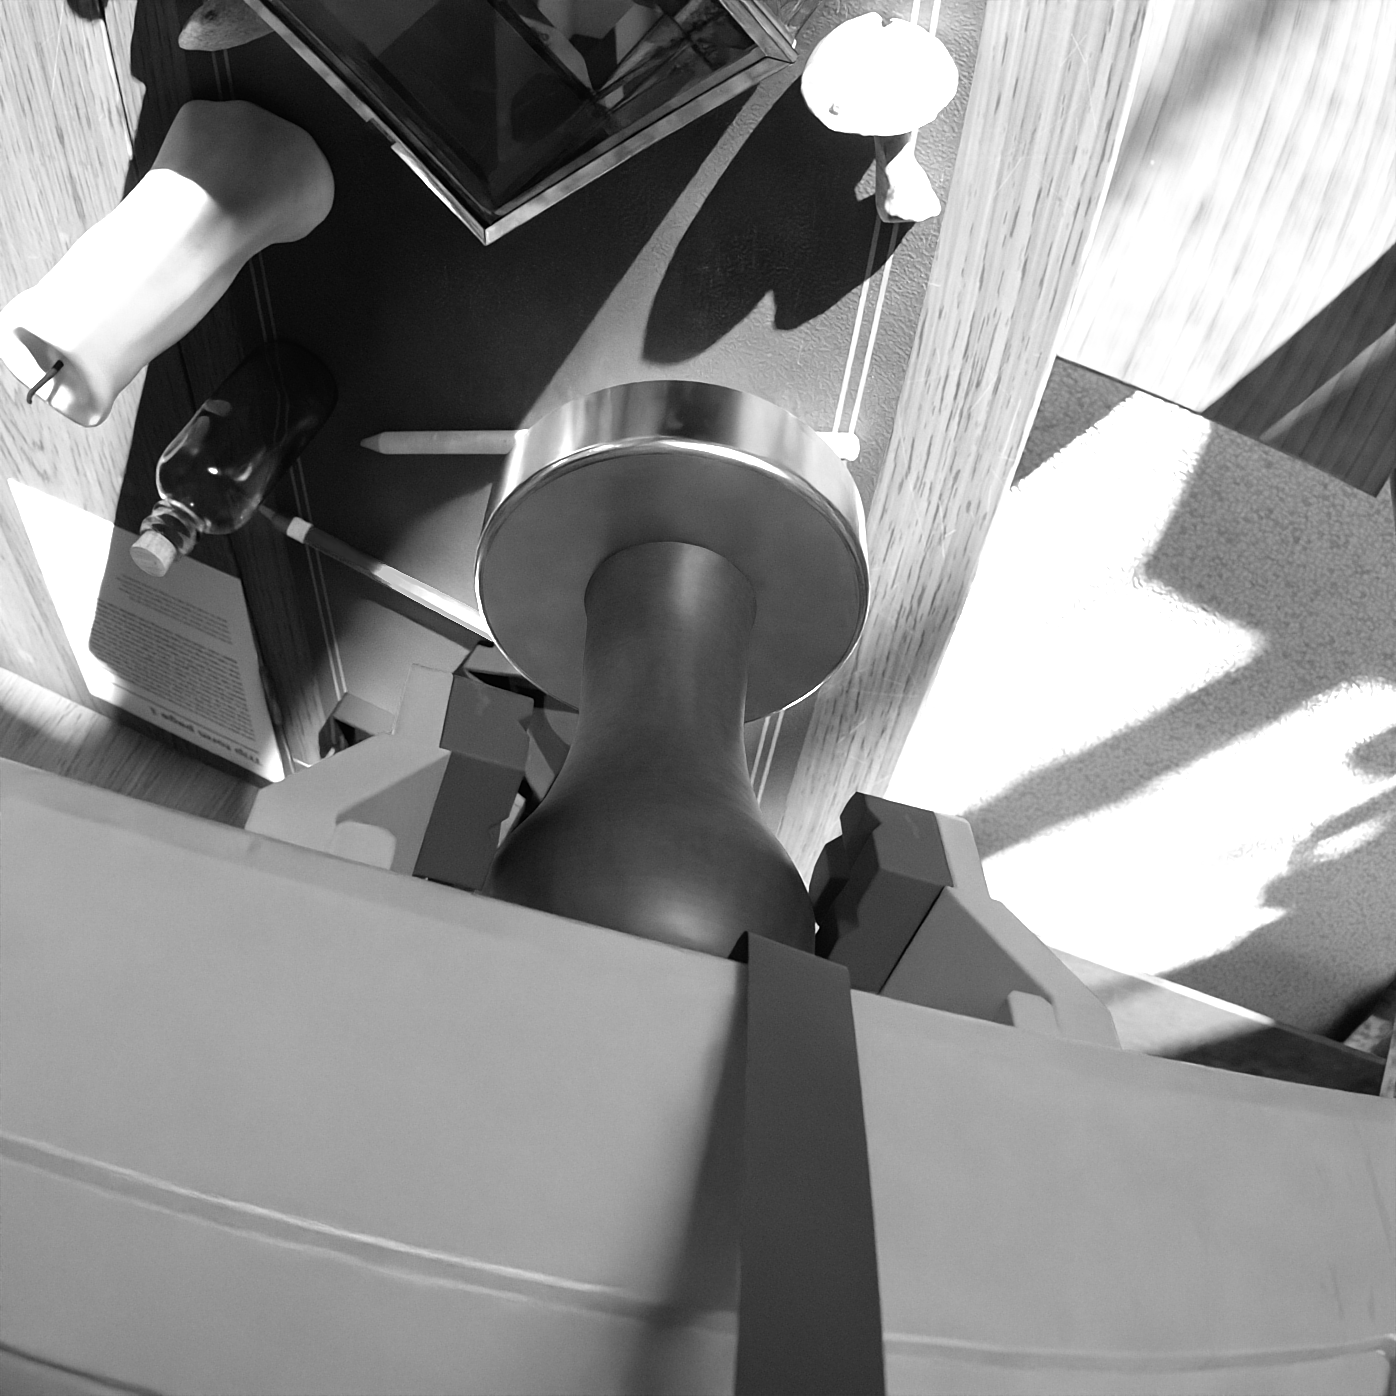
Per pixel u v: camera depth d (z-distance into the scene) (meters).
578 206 0.399
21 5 0.423
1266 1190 0.109
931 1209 0.099
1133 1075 0.118
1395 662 1.284
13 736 0.898
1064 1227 0.101
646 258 0.404
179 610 0.727
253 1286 0.083
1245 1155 0.112
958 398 0.391
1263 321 0.631
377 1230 0.086
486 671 0.600
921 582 0.459
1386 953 1.651
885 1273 0.093
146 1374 0.075
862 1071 0.110
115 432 0.618
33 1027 0.091
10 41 0.440
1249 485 1.233
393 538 0.583
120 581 0.733
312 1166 0.089
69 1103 0.087
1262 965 1.823
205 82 0.421
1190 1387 0.091
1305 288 0.600
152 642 0.775
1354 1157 0.115
